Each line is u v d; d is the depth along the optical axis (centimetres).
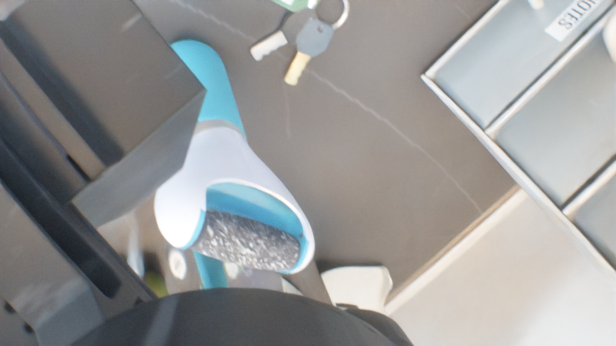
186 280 28.8
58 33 7.4
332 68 37.6
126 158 8.3
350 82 39.0
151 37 7.7
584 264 50.2
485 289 56.4
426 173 48.6
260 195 23.5
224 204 22.7
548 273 52.4
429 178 49.2
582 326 47.7
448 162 48.8
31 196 6.6
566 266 51.4
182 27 31.7
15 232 5.8
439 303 59.4
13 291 5.9
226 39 33.3
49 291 5.9
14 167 6.6
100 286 6.9
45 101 6.8
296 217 24.0
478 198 54.3
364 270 53.7
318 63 36.9
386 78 39.9
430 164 48.0
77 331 5.7
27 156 6.8
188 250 30.4
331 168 43.9
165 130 8.7
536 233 55.2
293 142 40.7
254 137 39.0
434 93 42.6
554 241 53.4
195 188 20.2
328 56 36.8
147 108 7.8
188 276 29.0
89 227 7.4
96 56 7.6
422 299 61.0
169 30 31.5
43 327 5.9
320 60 36.8
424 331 59.0
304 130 40.3
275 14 33.4
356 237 50.9
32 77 6.8
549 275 52.2
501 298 54.7
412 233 53.9
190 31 32.0
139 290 7.3
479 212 56.0
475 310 56.1
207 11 31.6
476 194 53.7
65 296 6.0
